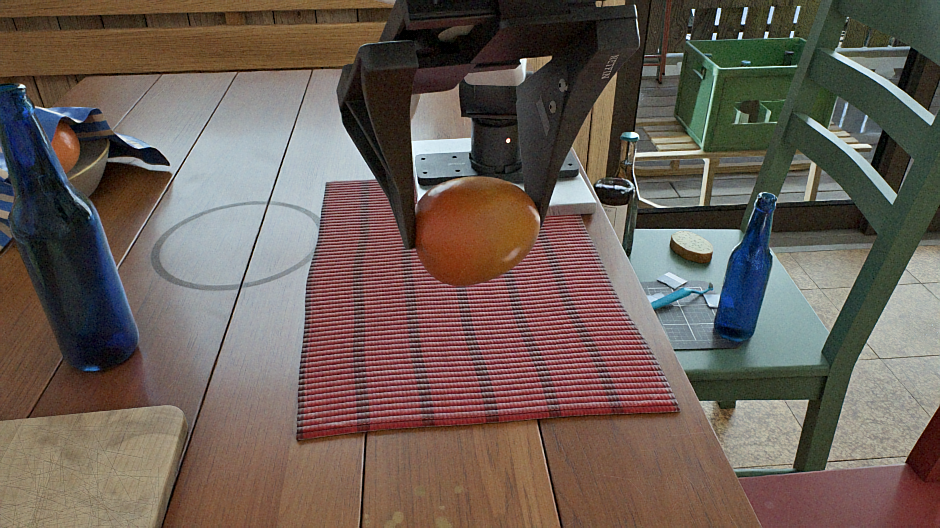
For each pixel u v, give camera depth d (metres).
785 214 2.190
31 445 0.506
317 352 0.609
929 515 0.817
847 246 2.167
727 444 1.503
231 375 0.590
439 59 0.319
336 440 0.529
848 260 2.102
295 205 0.840
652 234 1.351
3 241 0.756
